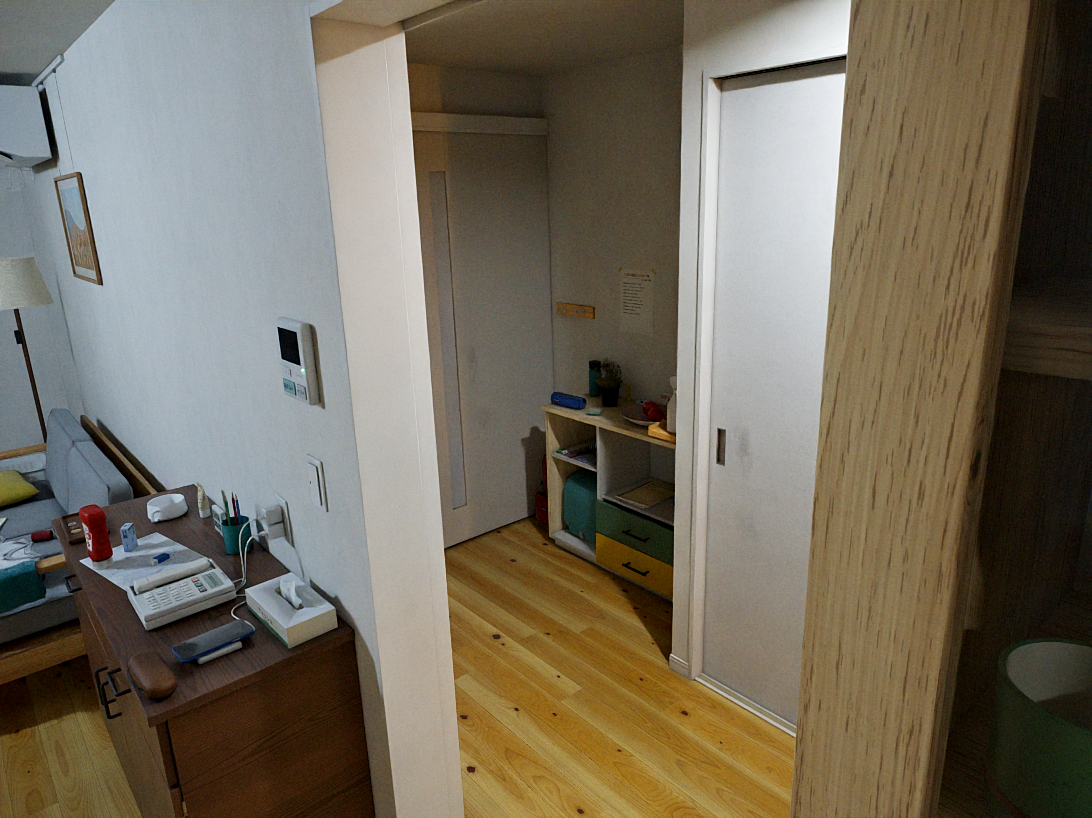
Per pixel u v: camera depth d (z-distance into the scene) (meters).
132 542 2.024
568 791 2.173
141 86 2.036
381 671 1.536
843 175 0.234
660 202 3.176
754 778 2.198
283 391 1.663
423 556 1.551
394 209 1.356
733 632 2.525
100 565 1.920
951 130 0.207
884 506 0.246
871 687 0.263
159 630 1.640
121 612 1.718
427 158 3.222
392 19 1.225
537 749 2.342
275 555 1.965
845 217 0.236
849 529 0.257
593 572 3.430
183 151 1.866
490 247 3.532
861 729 0.270
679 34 2.751
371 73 1.278
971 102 0.202
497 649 2.869
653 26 2.605
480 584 3.357
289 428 1.682
